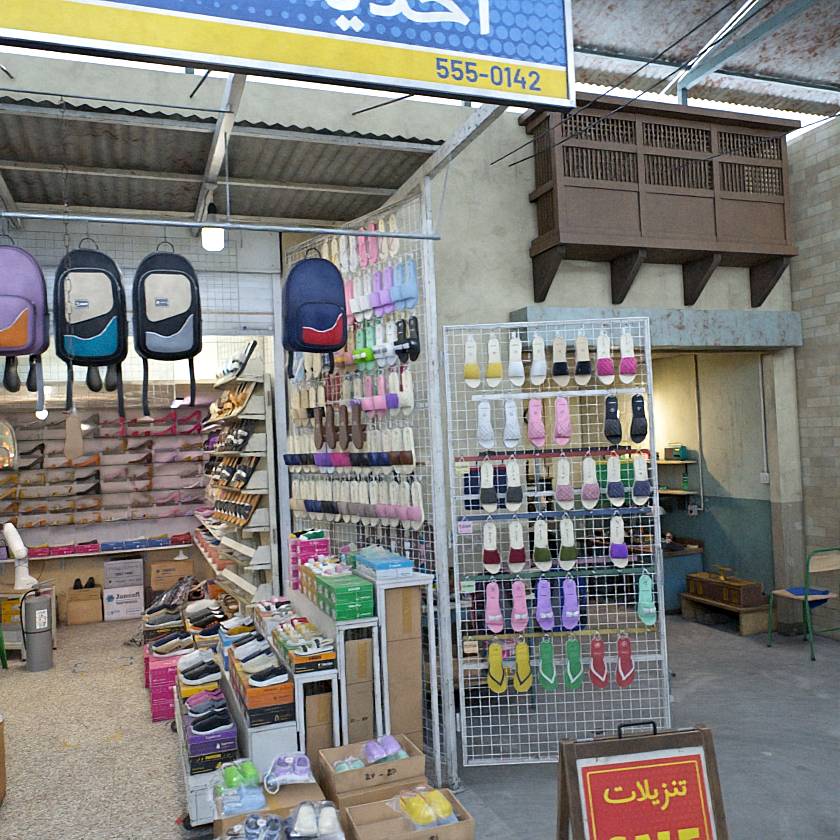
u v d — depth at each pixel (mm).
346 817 3193
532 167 5953
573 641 3997
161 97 5023
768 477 6917
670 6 5746
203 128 3569
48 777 4413
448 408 4065
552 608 4062
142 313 3192
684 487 7851
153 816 3878
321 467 4850
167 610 6764
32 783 4341
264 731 3686
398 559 4051
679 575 7685
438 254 5654
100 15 2310
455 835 3038
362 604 3893
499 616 3947
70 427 2891
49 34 2248
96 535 8809
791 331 6434
